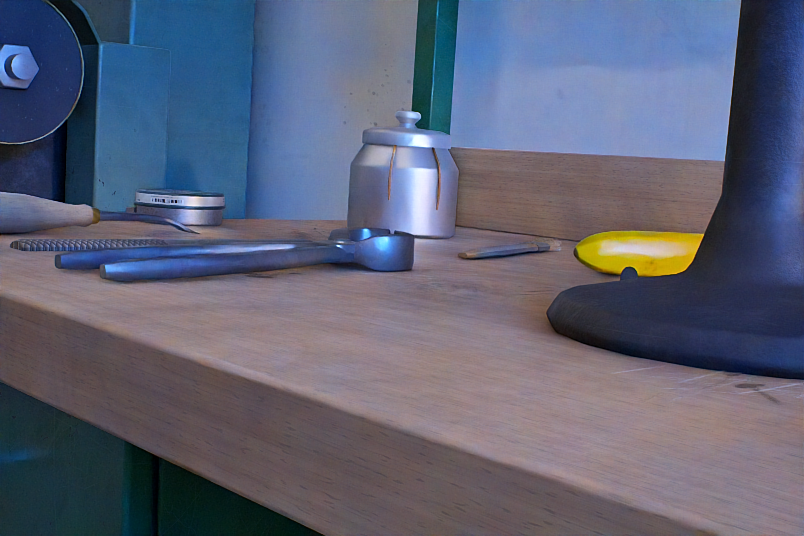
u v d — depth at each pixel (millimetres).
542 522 253
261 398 335
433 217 936
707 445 283
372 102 1269
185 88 1327
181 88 1324
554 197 1041
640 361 401
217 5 1343
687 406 329
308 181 1360
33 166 1219
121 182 1182
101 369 410
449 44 1125
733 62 928
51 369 441
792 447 287
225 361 353
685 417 314
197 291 514
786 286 435
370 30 1269
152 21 1288
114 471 467
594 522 242
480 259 774
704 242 463
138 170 1193
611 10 1019
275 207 1411
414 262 722
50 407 511
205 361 358
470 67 1153
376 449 296
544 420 299
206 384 357
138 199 919
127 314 434
